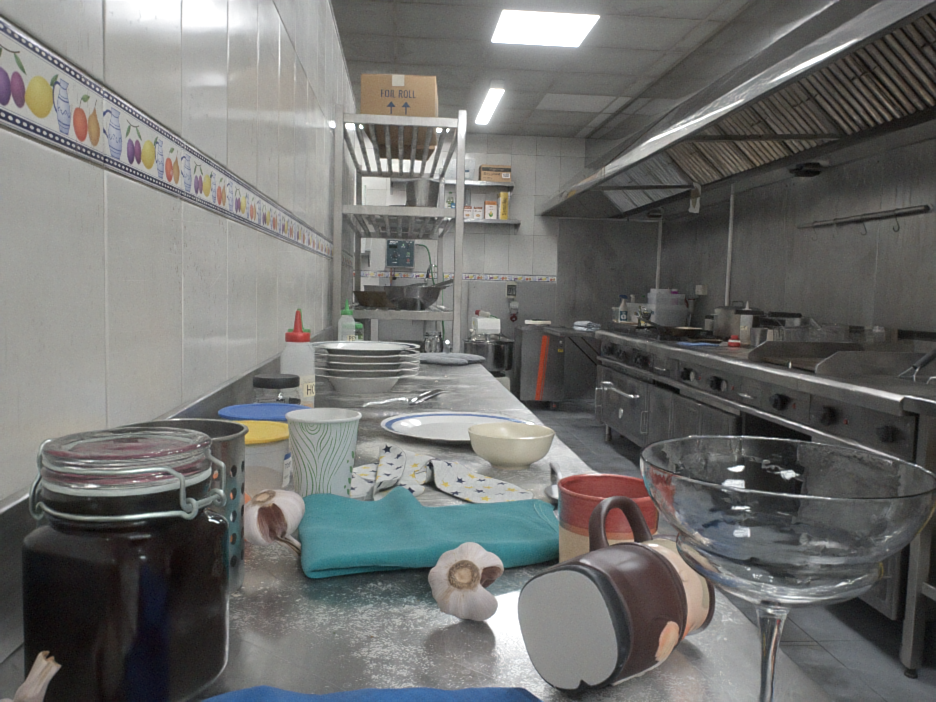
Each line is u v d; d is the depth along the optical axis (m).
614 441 5.975
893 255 4.044
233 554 0.613
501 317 8.160
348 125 3.890
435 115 3.204
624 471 4.972
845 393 2.606
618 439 6.062
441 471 0.969
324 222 2.783
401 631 0.561
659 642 0.467
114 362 0.757
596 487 0.706
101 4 0.706
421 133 3.282
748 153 5.051
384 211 2.977
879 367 2.947
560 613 0.467
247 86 1.371
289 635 0.550
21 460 0.573
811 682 0.503
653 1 4.270
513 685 0.489
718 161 5.479
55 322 0.626
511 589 0.646
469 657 0.524
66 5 0.633
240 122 1.318
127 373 0.793
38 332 0.596
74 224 0.658
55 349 0.626
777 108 4.360
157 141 0.875
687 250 7.448
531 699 0.462
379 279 8.018
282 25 1.746
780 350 3.517
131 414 0.808
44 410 0.609
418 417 1.416
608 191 7.988
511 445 1.045
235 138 1.281
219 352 1.197
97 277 0.710
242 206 1.348
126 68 0.772
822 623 2.719
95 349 0.709
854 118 3.896
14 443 0.562
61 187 0.632
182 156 0.977
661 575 0.481
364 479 0.987
